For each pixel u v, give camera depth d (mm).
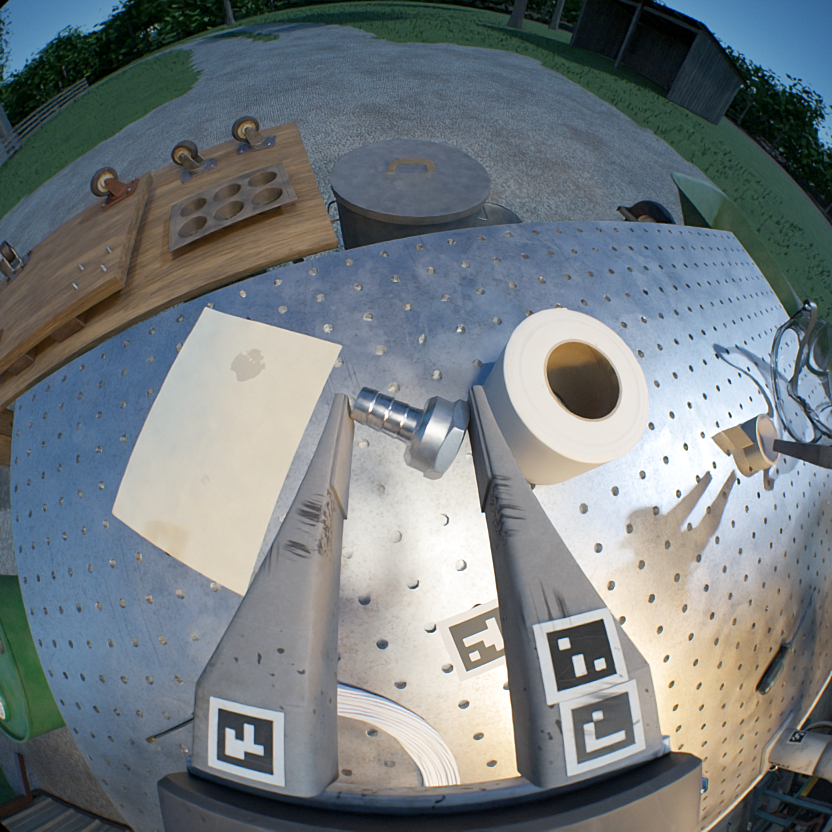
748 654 291
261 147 669
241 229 555
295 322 409
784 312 591
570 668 55
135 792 142
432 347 412
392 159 874
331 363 393
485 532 345
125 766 163
